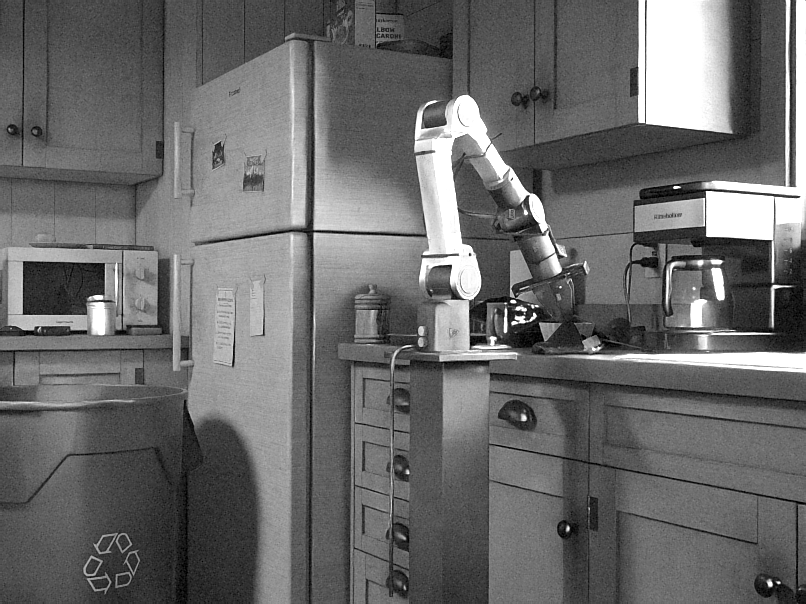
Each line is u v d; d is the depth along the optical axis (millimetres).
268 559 2779
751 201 2120
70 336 3250
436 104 1914
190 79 3469
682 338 2097
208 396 3165
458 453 1872
